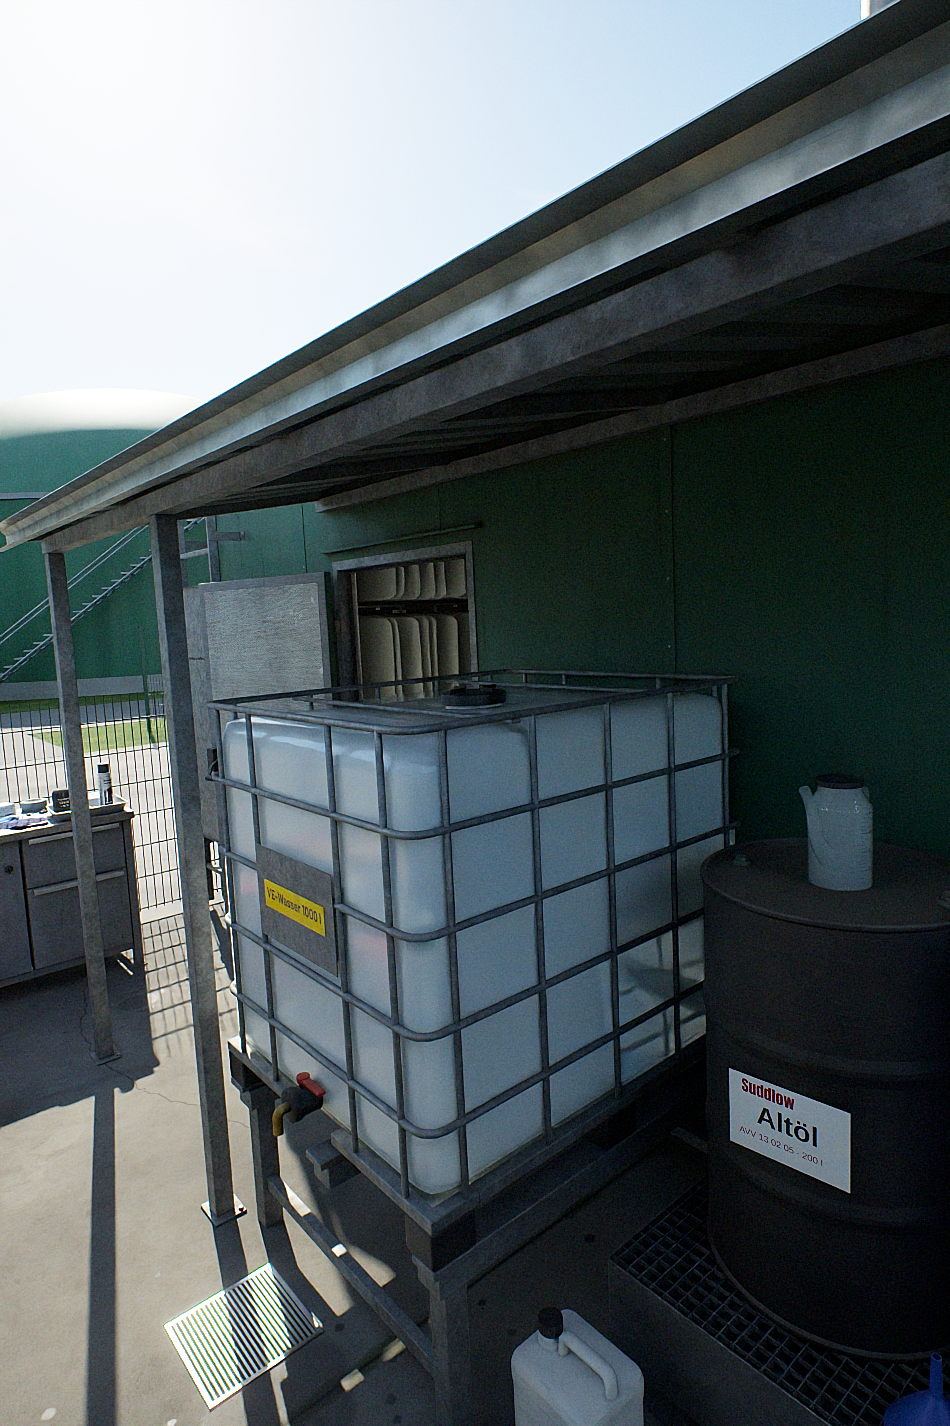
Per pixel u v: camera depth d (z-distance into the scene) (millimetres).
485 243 887
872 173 860
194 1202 2546
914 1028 1486
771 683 2278
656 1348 1749
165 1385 1934
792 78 628
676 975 2146
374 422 1387
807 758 2219
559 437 2728
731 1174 1728
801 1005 1544
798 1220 1596
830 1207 1554
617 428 2540
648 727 2046
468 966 1688
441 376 1239
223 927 4859
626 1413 1596
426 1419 1823
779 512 2207
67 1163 2762
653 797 2069
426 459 3105
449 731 1730
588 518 2726
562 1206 1904
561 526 2824
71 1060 3428
